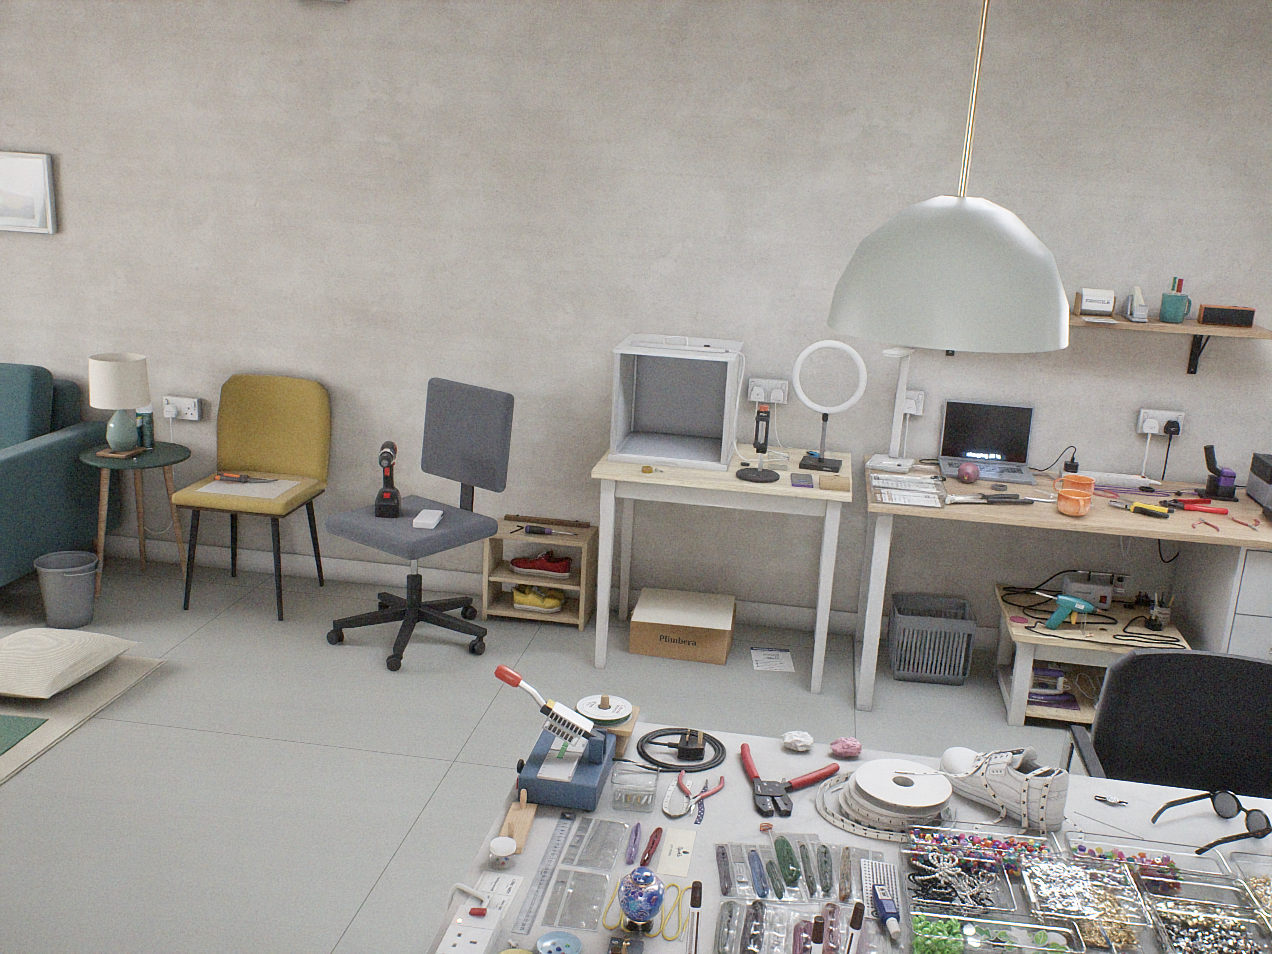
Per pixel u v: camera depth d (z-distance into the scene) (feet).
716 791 6.882
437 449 15.267
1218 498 14.023
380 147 15.308
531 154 15.049
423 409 16.102
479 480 14.891
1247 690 8.522
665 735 7.528
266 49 15.214
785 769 7.198
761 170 14.688
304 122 15.373
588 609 15.848
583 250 15.252
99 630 14.839
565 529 15.776
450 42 14.857
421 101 15.088
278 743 12.364
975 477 14.072
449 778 11.871
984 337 4.720
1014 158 14.231
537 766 6.719
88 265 16.294
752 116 14.547
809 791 6.966
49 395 16.066
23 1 15.523
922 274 4.771
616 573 16.280
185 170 15.763
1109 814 6.915
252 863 10.347
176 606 15.694
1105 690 8.600
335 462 16.482
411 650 14.751
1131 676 8.543
